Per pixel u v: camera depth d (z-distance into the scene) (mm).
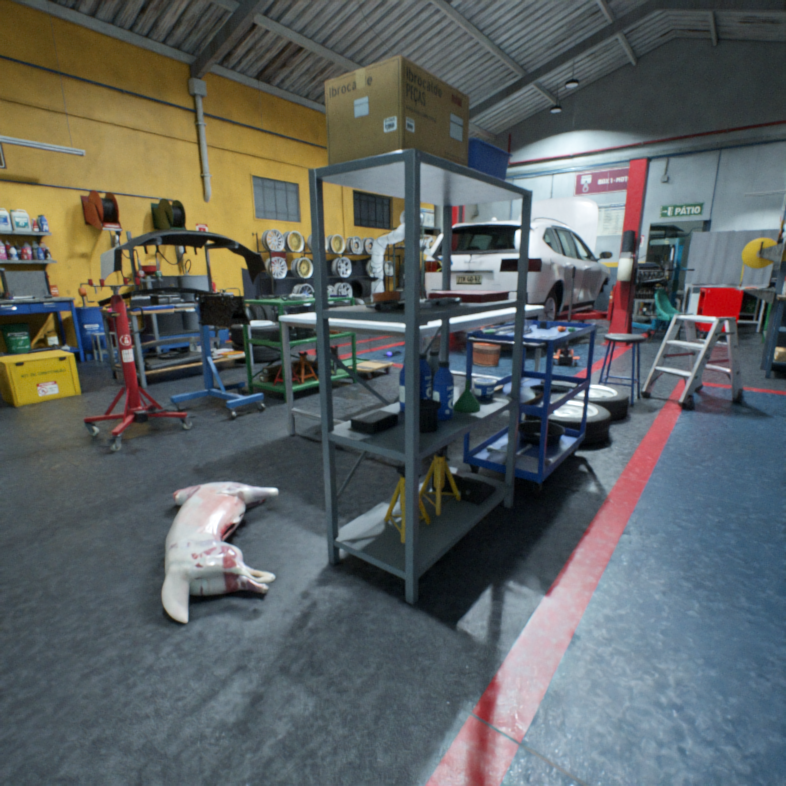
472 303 1860
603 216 12021
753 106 9830
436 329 2545
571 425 3100
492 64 9750
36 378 4279
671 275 7982
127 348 3266
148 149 7147
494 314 3138
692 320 4042
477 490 2091
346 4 7184
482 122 12305
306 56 8164
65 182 6360
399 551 1764
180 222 7284
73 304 6103
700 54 10171
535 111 12369
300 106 9295
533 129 12610
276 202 9240
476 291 2075
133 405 3364
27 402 4251
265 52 7779
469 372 2475
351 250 10648
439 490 2006
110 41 6531
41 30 5910
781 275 5143
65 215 6418
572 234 7393
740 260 8390
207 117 7812
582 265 7316
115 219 6552
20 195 5994
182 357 5164
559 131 12228
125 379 3309
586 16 8862
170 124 7351
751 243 5244
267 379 4518
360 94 1362
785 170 9740
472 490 2108
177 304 5139
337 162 1467
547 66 9895
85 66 6341
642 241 11608
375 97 1333
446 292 1992
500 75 10198
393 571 1674
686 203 10895
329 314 1594
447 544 1806
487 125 12506
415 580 1633
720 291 7557
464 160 1597
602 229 12101
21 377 4186
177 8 6461
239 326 6045
